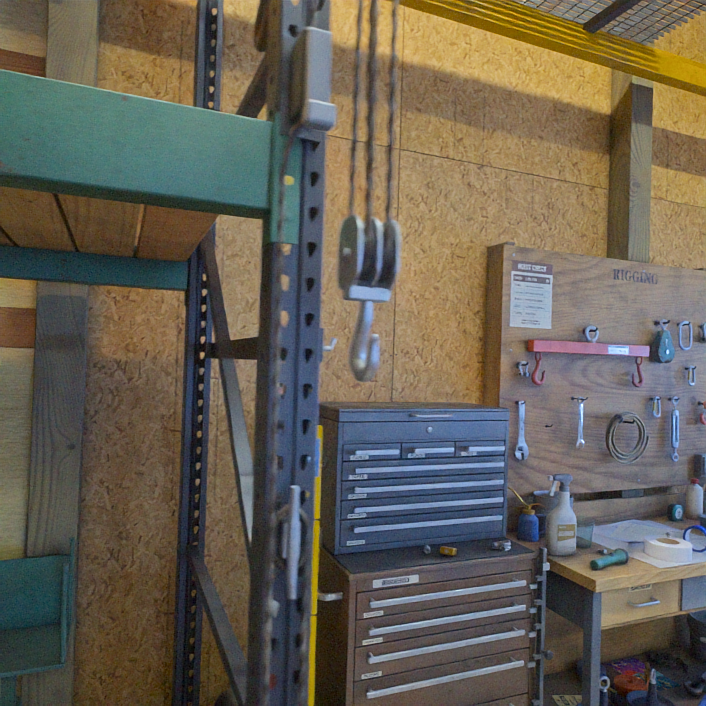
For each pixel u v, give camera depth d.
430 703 1.744
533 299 2.425
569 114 2.700
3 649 1.563
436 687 1.752
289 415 0.803
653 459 2.693
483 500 1.955
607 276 2.584
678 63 2.566
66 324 1.773
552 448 2.464
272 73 0.832
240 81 2.106
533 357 2.425
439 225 2.430
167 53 2.008
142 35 1.977
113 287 1.942
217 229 2.075
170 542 2.012
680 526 2.547
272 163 0.794
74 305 1.781
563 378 2.487
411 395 2.378
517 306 2.393
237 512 2.102
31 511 1.736
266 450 0.792
